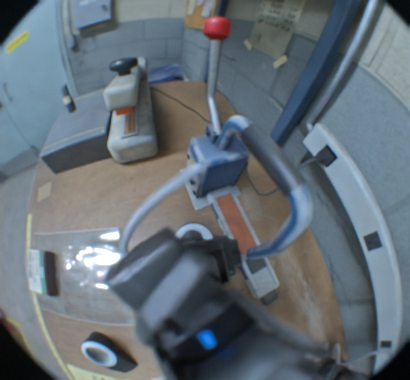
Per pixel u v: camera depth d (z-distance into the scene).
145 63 0.387
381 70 0.086
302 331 0.189
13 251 0.516
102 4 0.307
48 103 0.739
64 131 0.258
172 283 0.062
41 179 0.261
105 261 0.222
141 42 0.795
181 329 0.062
